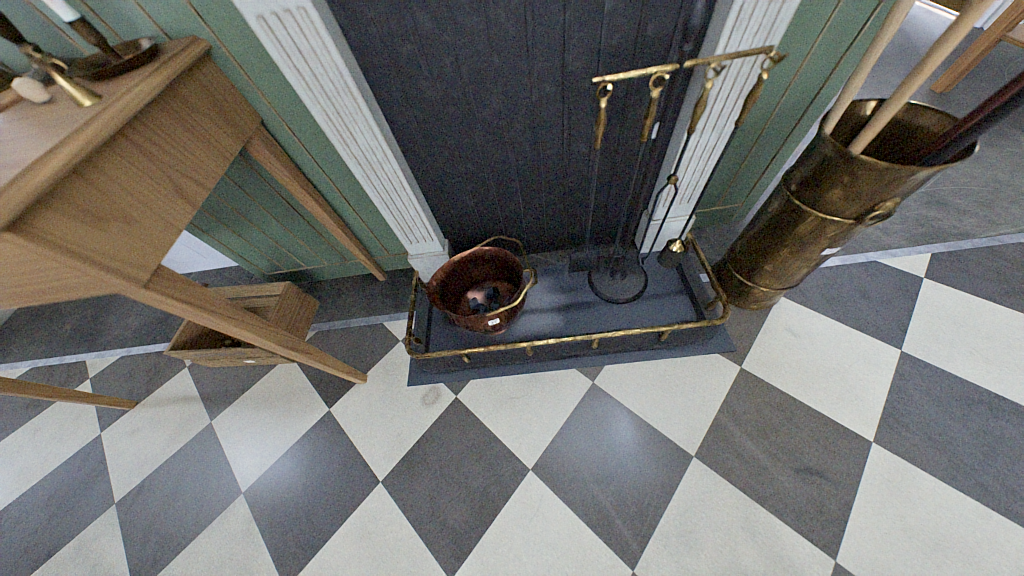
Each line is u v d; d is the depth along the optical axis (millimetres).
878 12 616
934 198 1071
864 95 1414
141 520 876
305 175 847
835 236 658
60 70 526
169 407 1058
